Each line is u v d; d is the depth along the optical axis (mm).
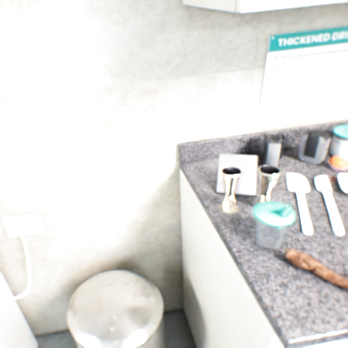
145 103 919
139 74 871
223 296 818
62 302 1348
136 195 1095
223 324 865
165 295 1423
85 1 758
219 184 867
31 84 844
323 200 807
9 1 736
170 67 873
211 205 828
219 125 993
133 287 1056
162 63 864
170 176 1072
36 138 929
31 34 780
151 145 997
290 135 1027
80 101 888
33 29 775
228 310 796
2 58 800
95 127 937
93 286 1077
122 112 924
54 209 1078
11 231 1088
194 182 927
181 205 1132
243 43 866
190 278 1207
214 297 908
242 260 662
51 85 853
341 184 831
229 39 855
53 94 867
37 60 814
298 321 538
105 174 1031
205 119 975
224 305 823
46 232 1127
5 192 1014
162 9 791
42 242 1150
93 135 950
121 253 1238
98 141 963
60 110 894
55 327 1435
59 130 926
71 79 852
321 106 1008
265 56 894
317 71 935
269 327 569
